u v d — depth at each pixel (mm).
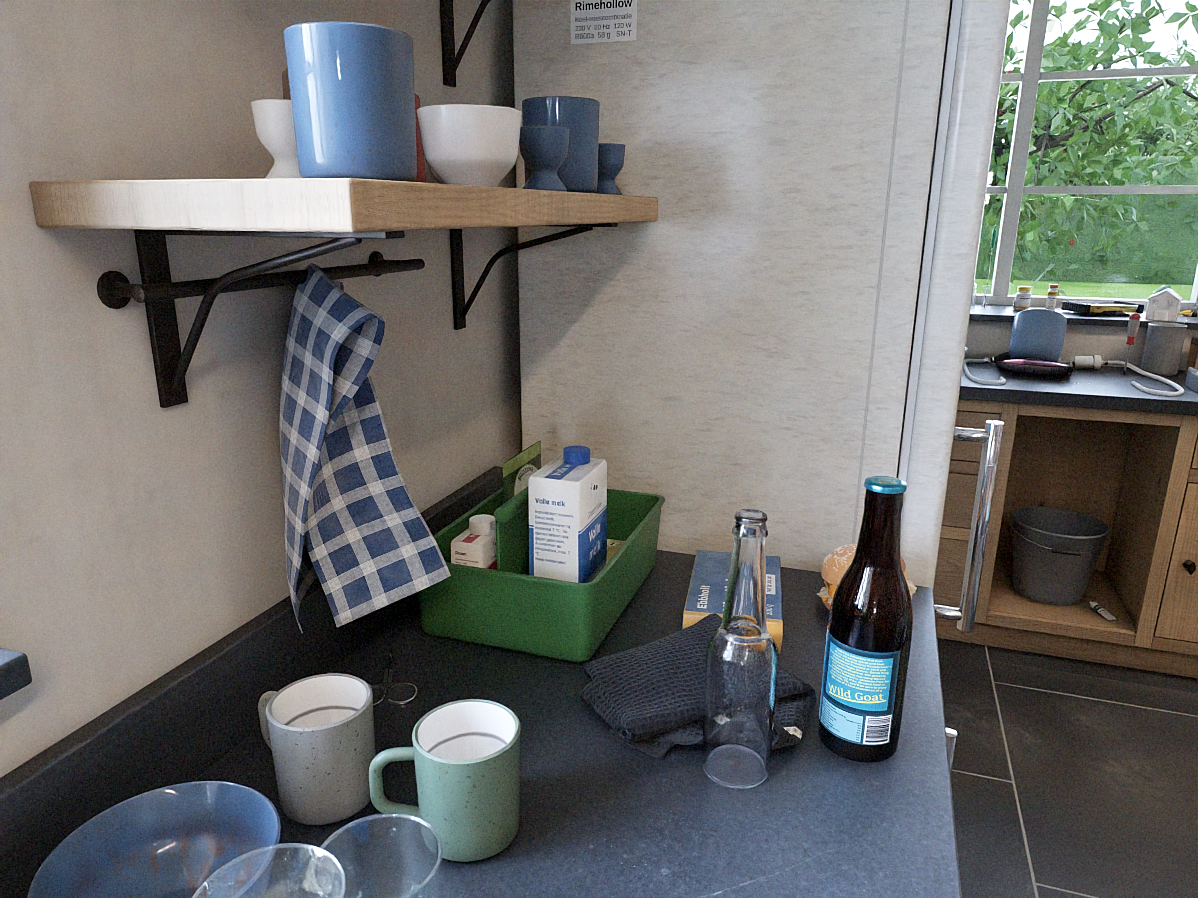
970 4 934
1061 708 2409
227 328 722
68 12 559
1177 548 2445
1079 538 2621
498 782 611
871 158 1007
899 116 985
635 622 992
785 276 1077
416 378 1025
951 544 2658
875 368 1071
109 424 620
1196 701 2447
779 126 1032
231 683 741
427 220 545
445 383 1094
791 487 1150
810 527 1157
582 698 826
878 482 694
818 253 1056
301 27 511
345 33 509
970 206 986
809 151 1028
